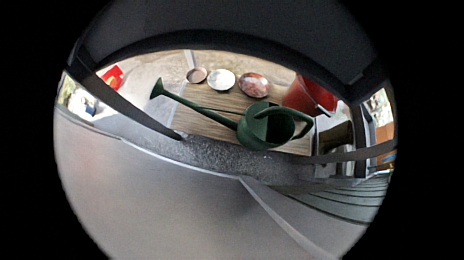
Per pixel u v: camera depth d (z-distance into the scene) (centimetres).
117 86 74.8
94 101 72.5
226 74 58.4
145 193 12.5
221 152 66.0
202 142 67.1
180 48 6.1
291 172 63.7
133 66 86.1
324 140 57.5
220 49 6.1
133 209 7.1
